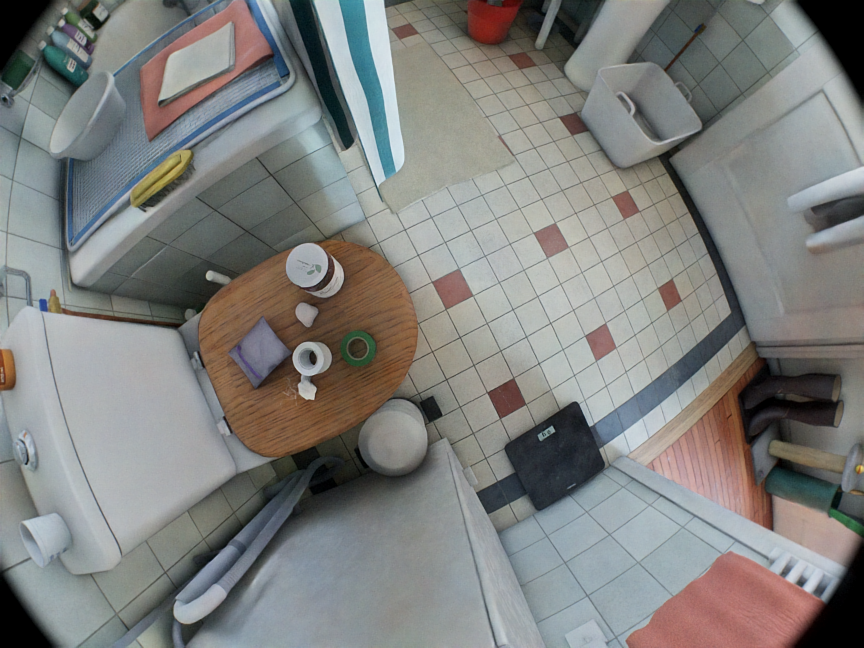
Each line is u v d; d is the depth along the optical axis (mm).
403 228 1049
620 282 1046
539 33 1033
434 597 315
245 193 599
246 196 610
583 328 1032
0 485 169
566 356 1026
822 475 710
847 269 468
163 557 407
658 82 915
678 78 873
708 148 852
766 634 156
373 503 706
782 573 249
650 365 1024
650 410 1012
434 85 1090
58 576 188
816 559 205
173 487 392
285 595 413
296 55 483
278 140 498
